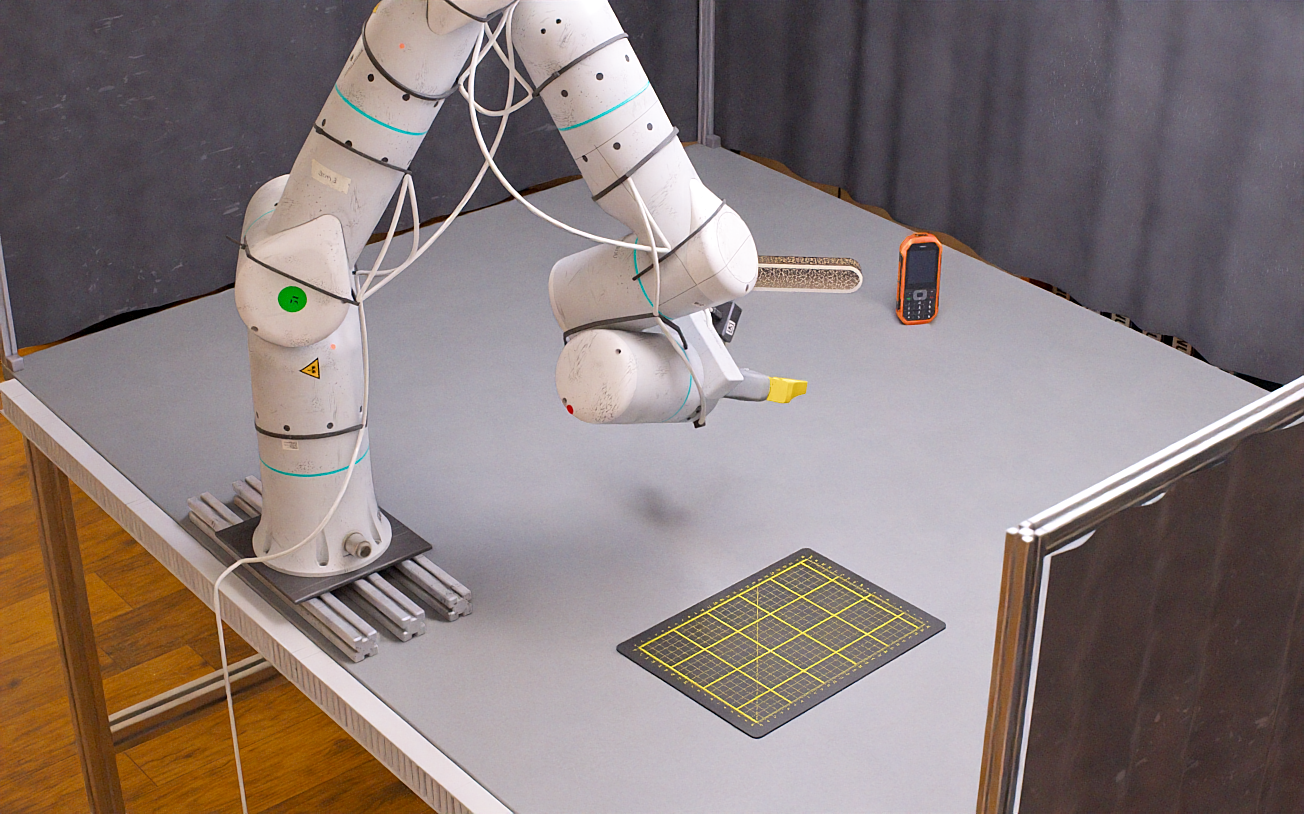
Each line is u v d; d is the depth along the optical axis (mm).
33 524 4081
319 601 2270
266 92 2981
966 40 3040
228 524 2416
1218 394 2756
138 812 3304
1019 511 2493
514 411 2711
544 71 2050
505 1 1955
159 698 3212
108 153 2854
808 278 3019
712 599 2324
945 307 2986
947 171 3165
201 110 2909
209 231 2993
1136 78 2795
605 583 2357
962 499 2518
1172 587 1439
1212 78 2702
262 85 2972
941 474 2571
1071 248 2997
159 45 2832
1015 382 2784
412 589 2334
